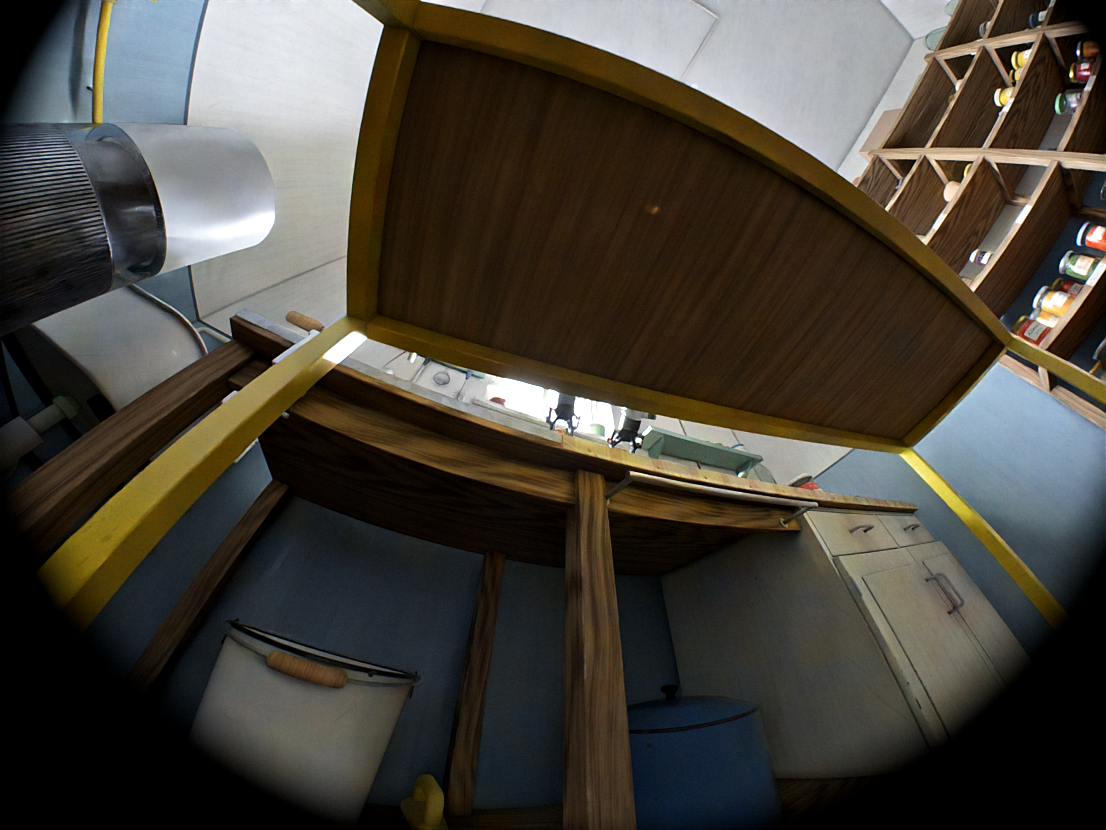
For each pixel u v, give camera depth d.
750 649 0.433
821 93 1.630
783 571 0.497
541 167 0.276
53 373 0.218
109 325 0.260
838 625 0.335
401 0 0.160
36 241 0.100
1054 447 0.431
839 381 0.418
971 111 0.799
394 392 0.371
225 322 0.854
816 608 0.389
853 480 1.071
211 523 0.415
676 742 0.203
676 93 0.218
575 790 0.103
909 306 0.348
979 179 0.725
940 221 0.834
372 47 0.958
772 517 0.527
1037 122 0.559
